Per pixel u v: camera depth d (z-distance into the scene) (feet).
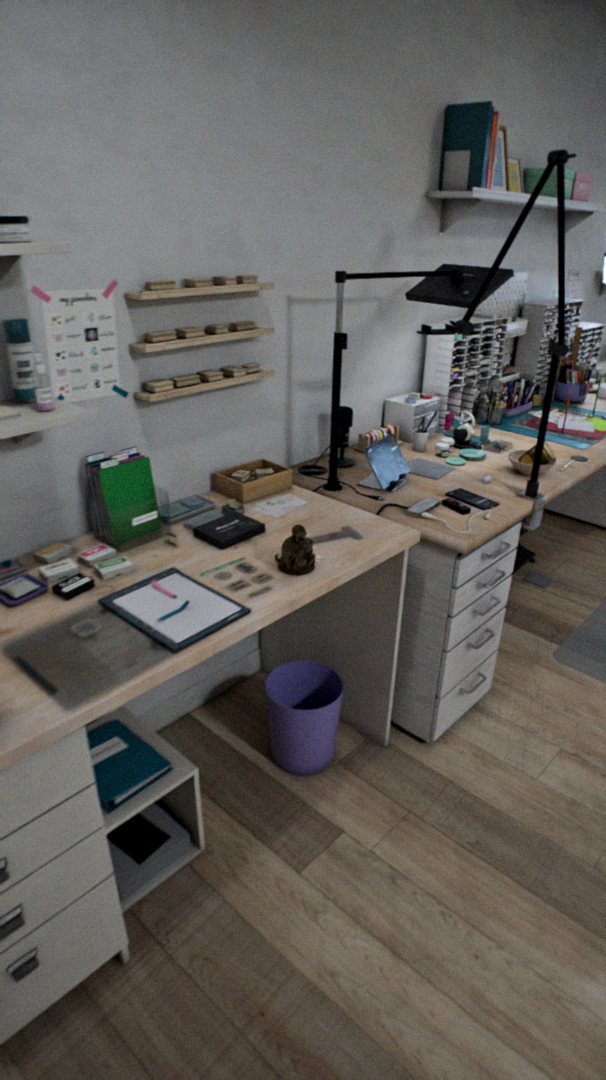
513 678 7.708
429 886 5.233
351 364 7.258
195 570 4.855
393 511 5.981
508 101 7.828
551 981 4.523
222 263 5.549
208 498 6.107
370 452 6.264
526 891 5.187
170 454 5.817
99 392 5.095
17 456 4.773
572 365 9.690
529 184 8.500
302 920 4.957
